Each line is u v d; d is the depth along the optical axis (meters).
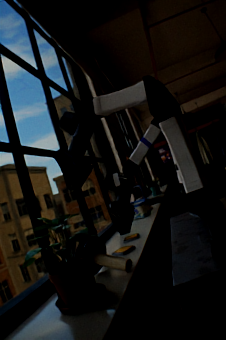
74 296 0.526
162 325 0.987
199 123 5.285
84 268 0.551
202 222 0.820
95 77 2.925
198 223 0.829
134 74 5.413
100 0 2.912
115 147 2.405
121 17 2.977
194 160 0.600
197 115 5.322
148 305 0.939
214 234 0.557
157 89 0.634
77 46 2.446
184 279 0.437
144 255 0.884
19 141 0.979
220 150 4.979
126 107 0.723
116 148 2.422
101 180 1.868
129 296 0.570
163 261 1.632
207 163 5.110
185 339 1.202
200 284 0.417
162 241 2.873
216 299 1.520
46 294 0.710
